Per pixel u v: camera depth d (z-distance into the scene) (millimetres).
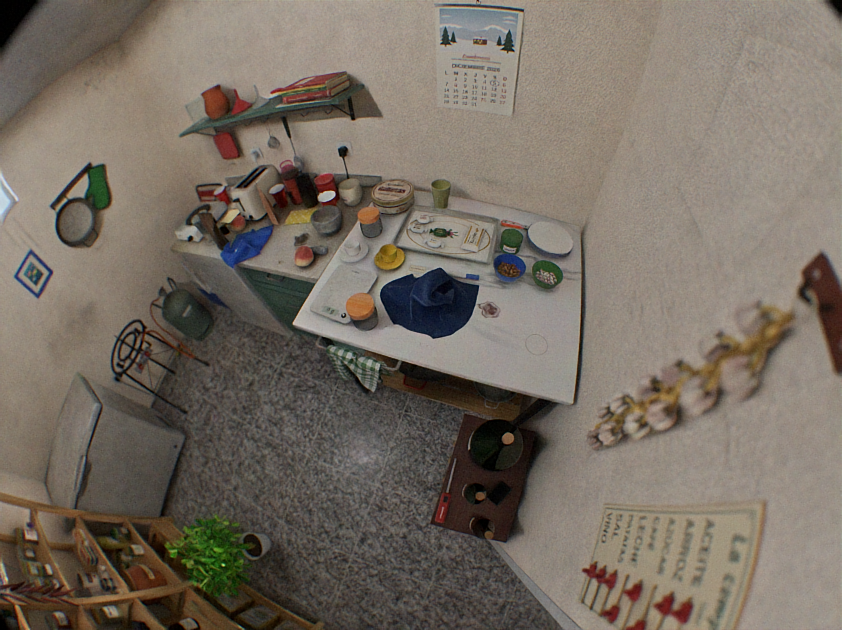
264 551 1161
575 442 719
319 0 513
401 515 1390
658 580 209
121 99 673
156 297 1592
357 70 792
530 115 812
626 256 667
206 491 1386
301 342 1911
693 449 277
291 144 1123
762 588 70
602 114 701
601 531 402
